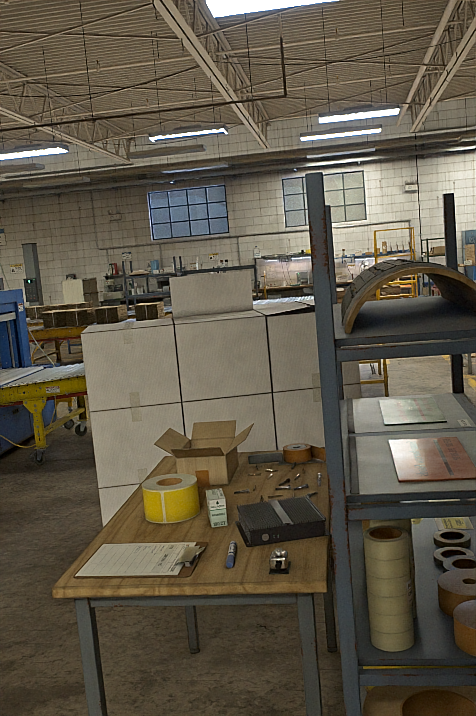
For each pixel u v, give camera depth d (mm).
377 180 17910
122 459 3767
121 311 11195
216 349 3750
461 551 2383
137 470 3782
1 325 7796
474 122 17425
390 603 1840
